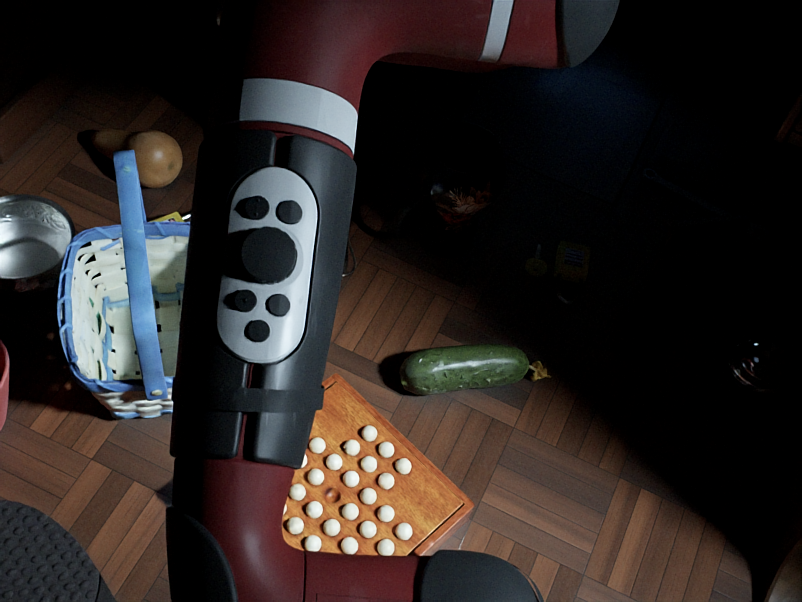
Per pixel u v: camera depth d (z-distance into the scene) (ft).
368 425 3.657
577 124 4.811
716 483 3.849
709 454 3.914
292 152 2.007
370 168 4.444
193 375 1.958
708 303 4.319
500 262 4.296
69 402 3.685
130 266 3.113
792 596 3.545
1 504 3.431
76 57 4.392
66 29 4.315
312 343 2.002
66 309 3.462
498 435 3.838
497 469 3.759
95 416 3.667
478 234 4.364
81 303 3.606
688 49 5.316
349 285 4.129
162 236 3.699
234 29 2.095
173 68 4.667
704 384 4.089
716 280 4.395
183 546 1.901
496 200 4.484
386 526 3.455
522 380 3.987
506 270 4.276
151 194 4.252
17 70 4.121
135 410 3.578
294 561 1.948
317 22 2.070
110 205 4.193
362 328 4.022
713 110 4.983
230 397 1.907
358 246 4.244
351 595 1.913
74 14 4.323
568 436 3.876
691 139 4.853
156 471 3.582
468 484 3.711
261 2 2.074
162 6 4.881
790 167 4.833
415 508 3.505
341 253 2.086
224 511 1.892
